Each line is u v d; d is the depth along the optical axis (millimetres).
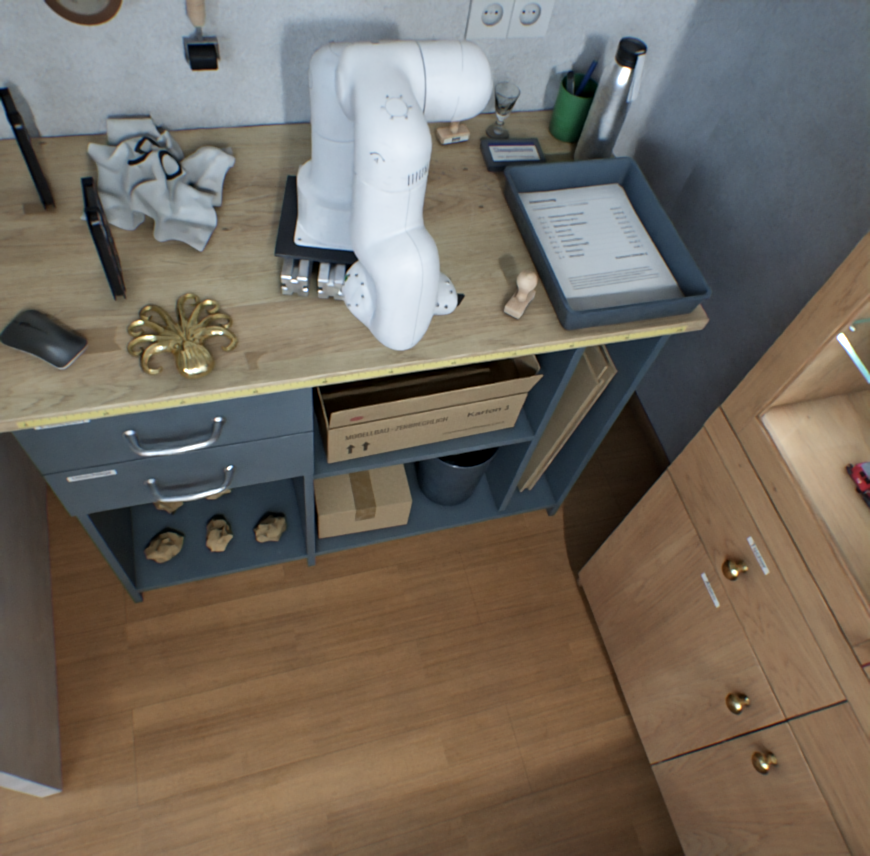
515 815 1562
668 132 1616
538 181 1301
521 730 1655
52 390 971
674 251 1237
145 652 1626
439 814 1542
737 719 1247
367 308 886
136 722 1550
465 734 1633
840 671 997
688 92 1535
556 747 1647
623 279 1223
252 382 1023
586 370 1527
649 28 1376
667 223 1247
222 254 1137
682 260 1221
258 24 1169
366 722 1616
